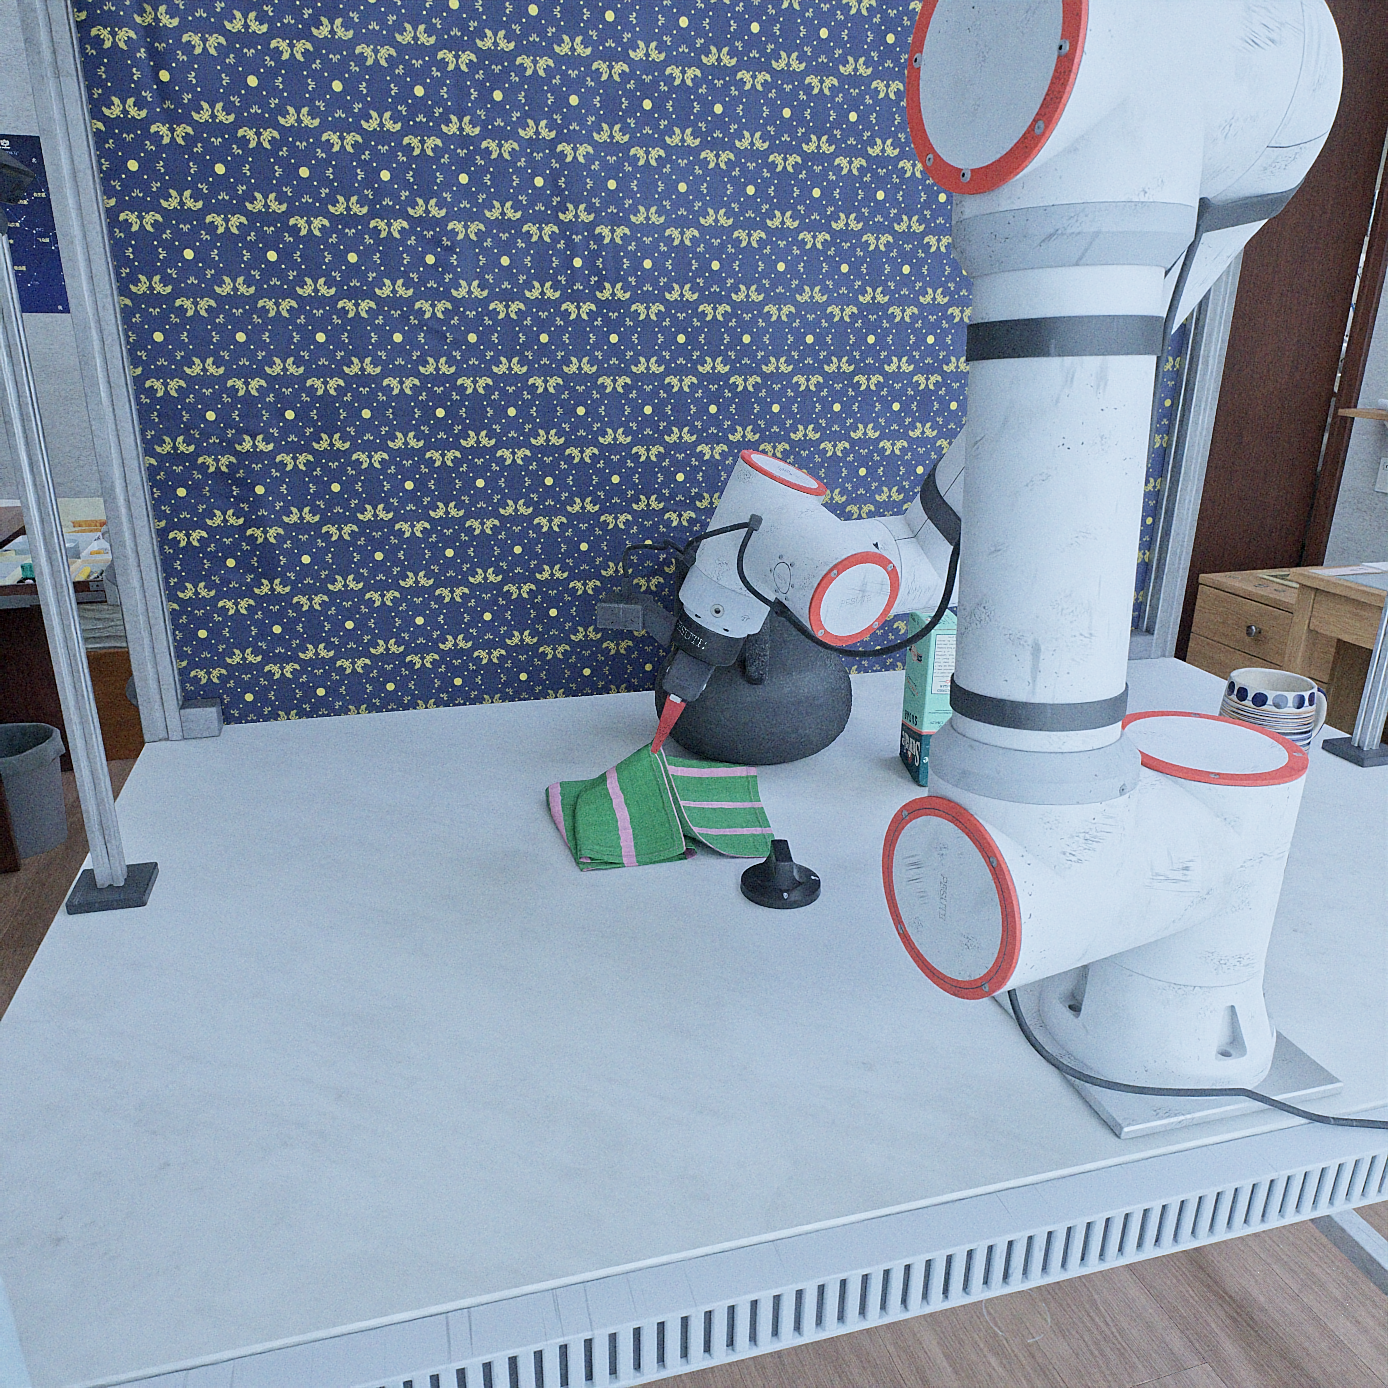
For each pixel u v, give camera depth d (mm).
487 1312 542
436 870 960
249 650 1265
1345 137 2613
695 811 1070
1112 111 471
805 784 1142
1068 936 579
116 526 1147
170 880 939
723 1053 728
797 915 895
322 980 802
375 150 1130
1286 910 910
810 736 1139
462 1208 601
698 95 1194
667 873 959
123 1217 592
